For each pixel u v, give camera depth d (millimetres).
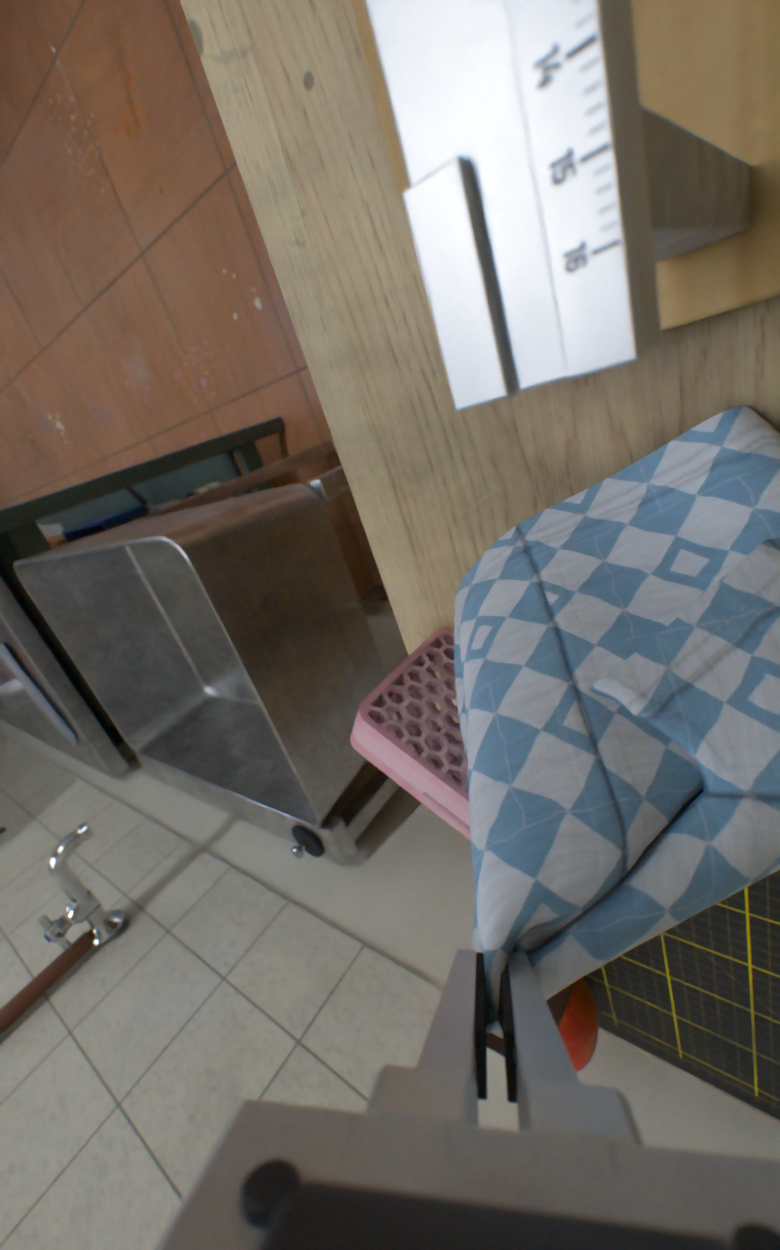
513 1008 106
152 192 1407
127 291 1661
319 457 1452
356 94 208
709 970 347
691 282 164
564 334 71
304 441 1549
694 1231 50
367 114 209
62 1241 488
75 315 1883
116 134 1379
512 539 224
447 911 668
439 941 637
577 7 54
